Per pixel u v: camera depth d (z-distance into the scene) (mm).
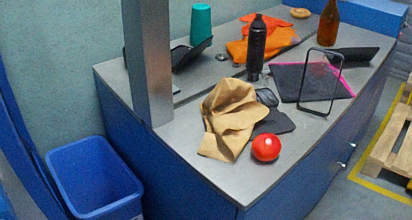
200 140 528
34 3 658
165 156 535
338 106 625
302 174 535
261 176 435
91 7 783
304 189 618
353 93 673
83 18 772
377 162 1096
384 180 1083
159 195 648
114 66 790
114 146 837
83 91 815
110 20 837
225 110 567
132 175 702
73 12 746
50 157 715
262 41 709
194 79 751
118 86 695
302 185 580
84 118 832
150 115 538
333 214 948
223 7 1175
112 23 844
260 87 720
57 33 722
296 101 648
